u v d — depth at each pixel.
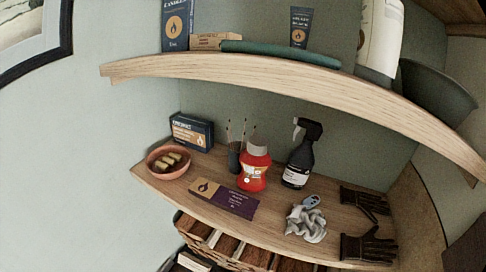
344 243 0.296
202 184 0.452
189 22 0.368
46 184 0.190
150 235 0.667
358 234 0.321
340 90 0.126
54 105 0.197
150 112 0.534
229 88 0.546
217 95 0.581
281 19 0.360
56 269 0.142
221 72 0.170
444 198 0.132
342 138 0.453
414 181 0.286
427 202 0.195
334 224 0.364
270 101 0.507
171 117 0.652
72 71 0.219
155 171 0.491
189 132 0.595
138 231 0.579
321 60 0.204
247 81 0.163
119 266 0.450
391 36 0.120
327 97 0.135
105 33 0.261
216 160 0.586
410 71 0.153
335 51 0.343
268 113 0.532
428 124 0.084
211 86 0.572
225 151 0.637
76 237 0.269
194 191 0.427
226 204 0.399
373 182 0.458
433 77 0.100
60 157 0.236
